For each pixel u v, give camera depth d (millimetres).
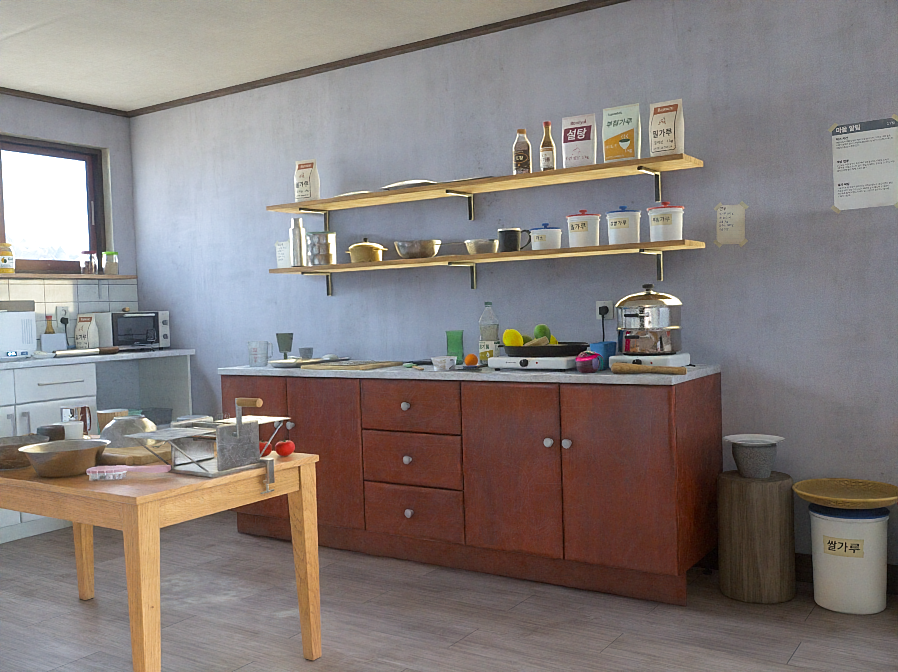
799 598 3047
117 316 4798
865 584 2865
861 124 3041
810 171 3143
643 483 2987
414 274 4137
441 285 4055
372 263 3969
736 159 3286
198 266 4972
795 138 3166
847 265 3091
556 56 3675
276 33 3820
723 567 3095
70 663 2680
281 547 3927
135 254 5277
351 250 4095
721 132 3311
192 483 2253
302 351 4378
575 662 2565
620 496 3036
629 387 2999
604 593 3166
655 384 2935
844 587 2883
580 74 3619
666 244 3205
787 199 3192
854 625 2782
